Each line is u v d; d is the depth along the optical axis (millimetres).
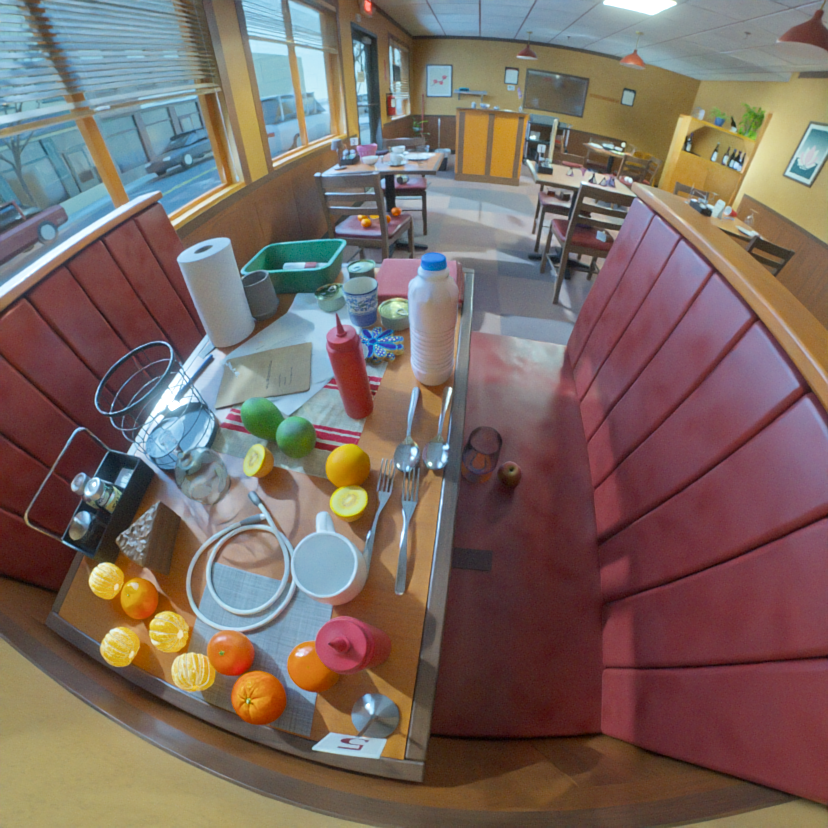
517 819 198
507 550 733
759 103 2484
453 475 527
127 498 441
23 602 371
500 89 4494
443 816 203
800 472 265
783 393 305
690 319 516
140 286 839
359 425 585
